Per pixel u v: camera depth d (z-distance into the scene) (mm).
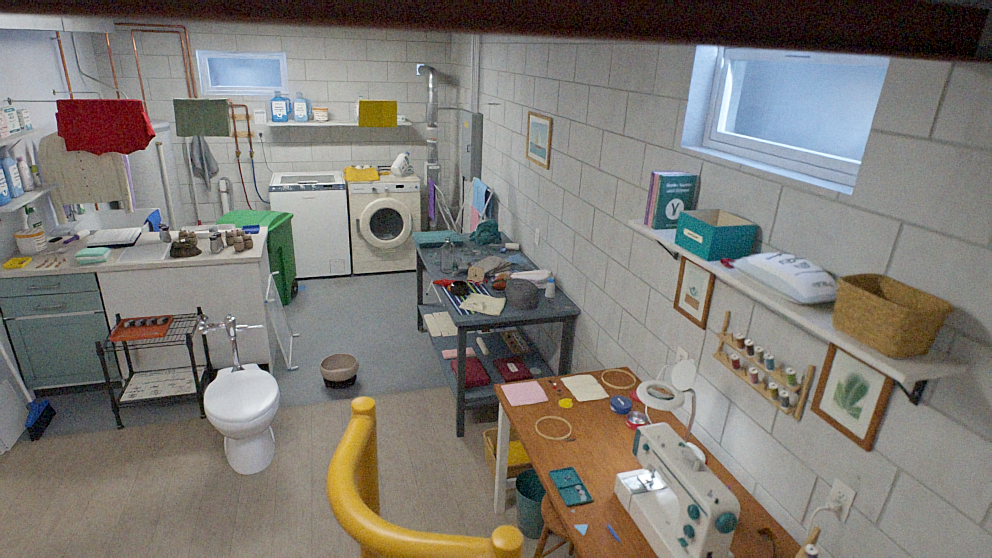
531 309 3177
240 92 5464
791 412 1761
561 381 2587
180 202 5253
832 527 1638
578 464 2067
